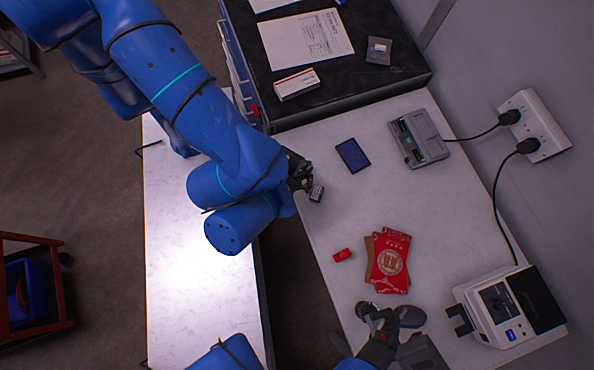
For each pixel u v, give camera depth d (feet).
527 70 2.452
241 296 3.308
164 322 3.205
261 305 5.049
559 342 3.021
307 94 3.249
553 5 2.131
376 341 1.545
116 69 2.015
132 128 6.503
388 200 3.118
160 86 1.465
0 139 6.332
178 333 3.178
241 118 1.678
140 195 6.058
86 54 1.748
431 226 3.048
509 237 3.038
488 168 3.171
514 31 2.451
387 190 3.151
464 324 2.689
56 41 1.504
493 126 2.941
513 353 2.715
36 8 1.300
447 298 2.842
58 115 6.543
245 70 3.656
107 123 6.521
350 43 3.466
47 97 6.669
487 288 2.517
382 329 1.723
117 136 6.435
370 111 3.434
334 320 5.462
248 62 3.352
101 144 6.368
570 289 2.717
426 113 3.271
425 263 2.934
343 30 3.521
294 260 5.763
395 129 3.282
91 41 1.685
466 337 2.744
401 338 2.725
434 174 3.222
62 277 5.543
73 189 6.053
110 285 5.526
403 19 3.690
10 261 5.076
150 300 3.267
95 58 1.811
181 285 3.323
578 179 2.347
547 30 2.218
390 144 3.314
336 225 3.021
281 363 5.227
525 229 2.973
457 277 2.903
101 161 6.252
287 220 5.995
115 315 5.377
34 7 1.295
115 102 2.463
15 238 4.272
